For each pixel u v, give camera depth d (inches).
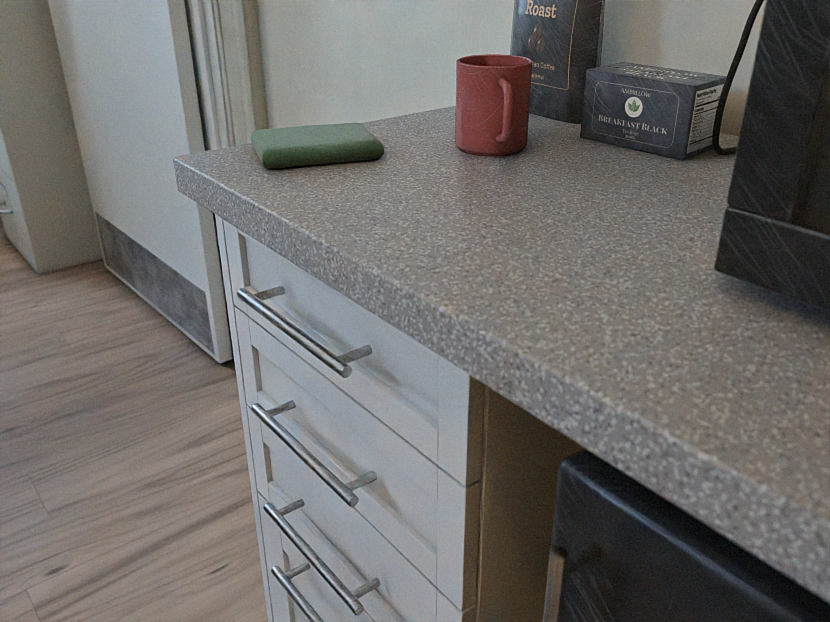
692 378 17.36
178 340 92.42
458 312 20.28
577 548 21.40
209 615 56.26
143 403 80.58
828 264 18.60
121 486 68.95
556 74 37.85
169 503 66.91
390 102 57.58
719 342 18.80
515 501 27.18
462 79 32.39
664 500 19.53
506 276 22.27
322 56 63.16
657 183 29.79
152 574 59.78
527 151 33.89
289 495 39.37
